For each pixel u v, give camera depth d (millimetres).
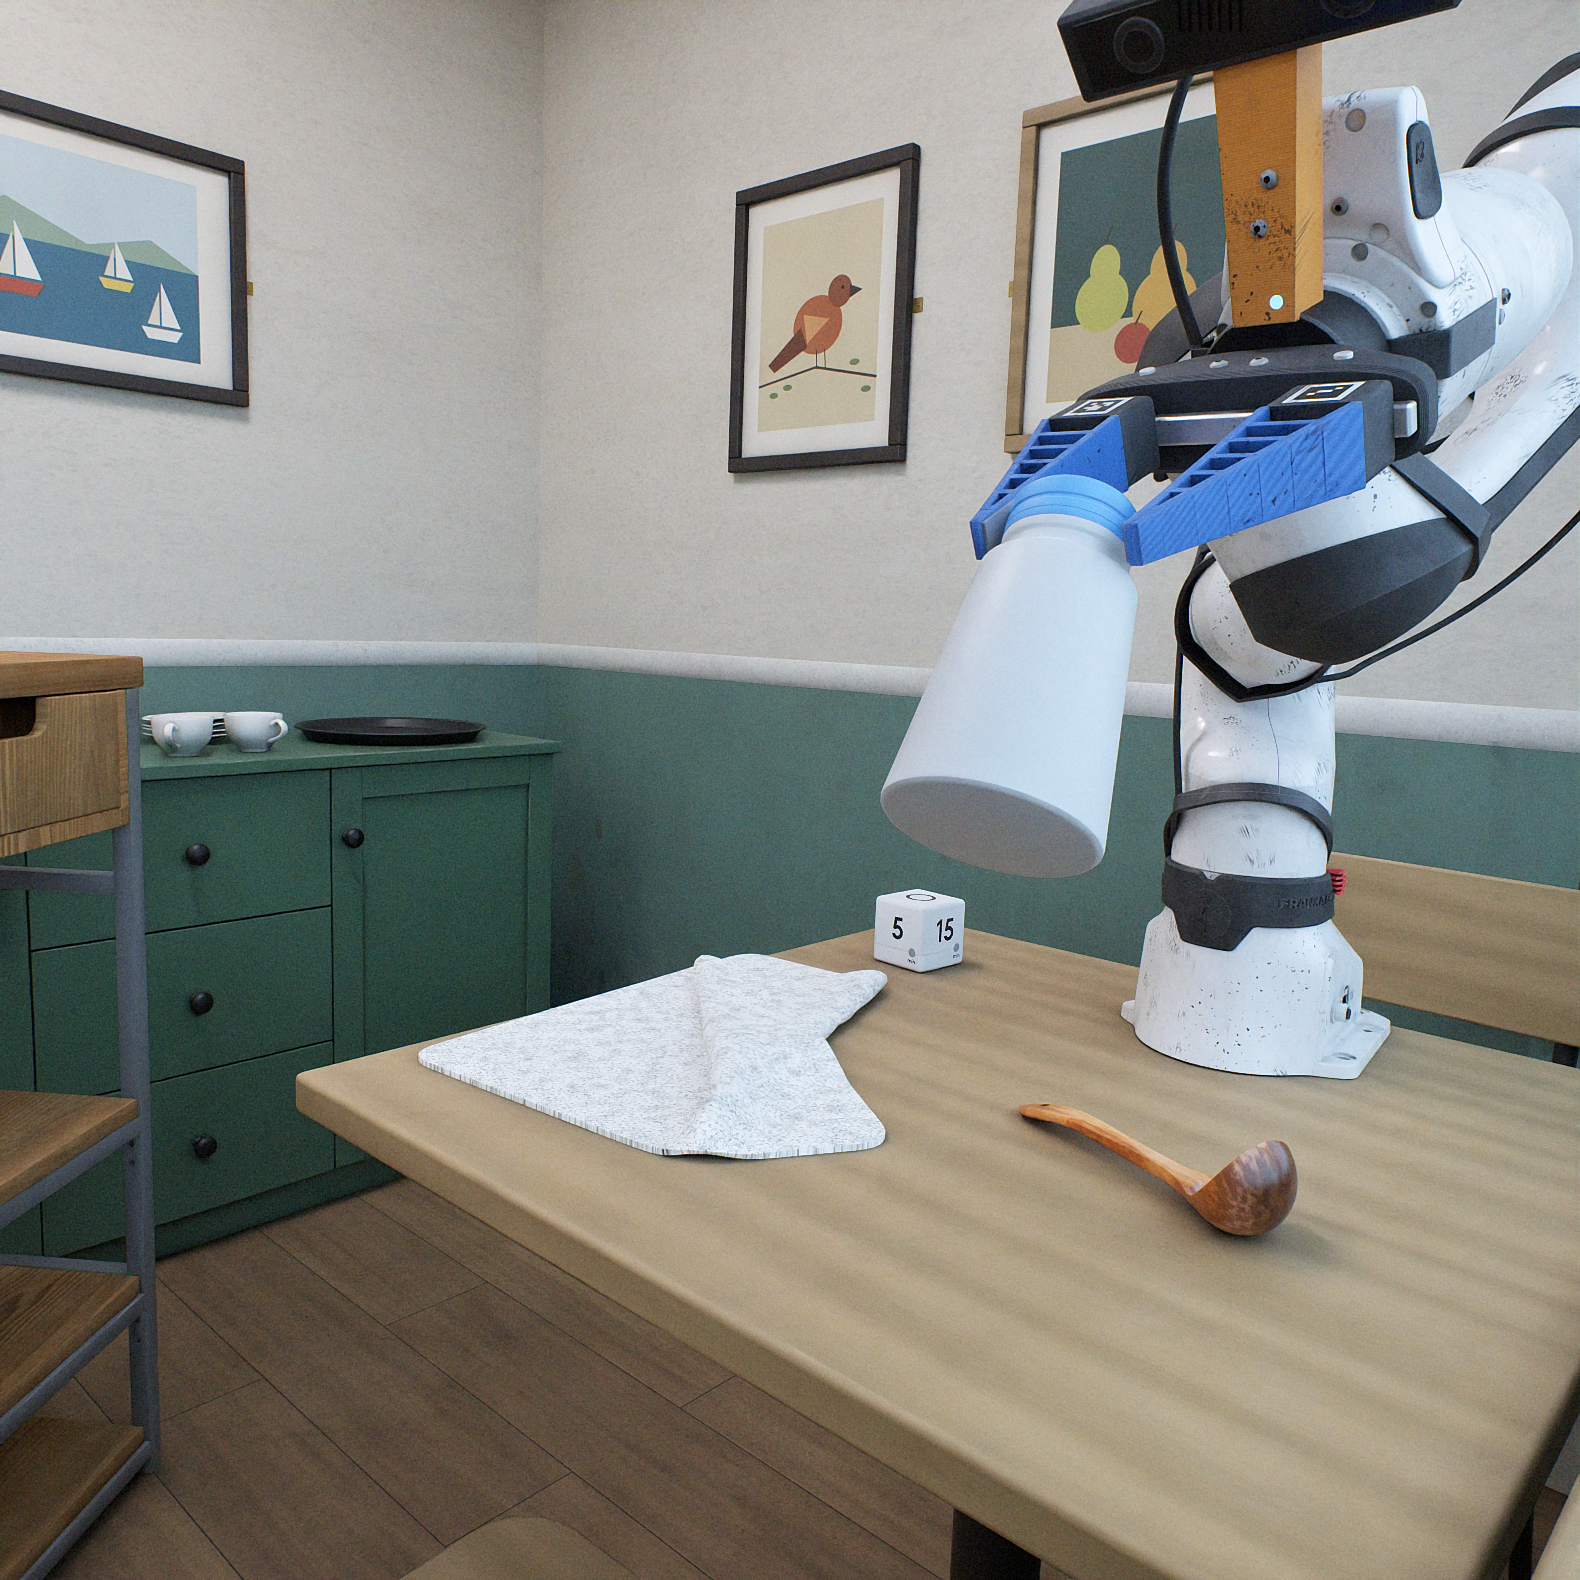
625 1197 679
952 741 325
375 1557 1402
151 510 2244
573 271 2712
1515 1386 535
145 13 2146
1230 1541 438
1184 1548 434
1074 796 319
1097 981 1127
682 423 2518
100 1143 1391
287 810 2057
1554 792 1533
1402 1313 590
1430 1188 726
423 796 2250
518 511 2811
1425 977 1306
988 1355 544
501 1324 1866
